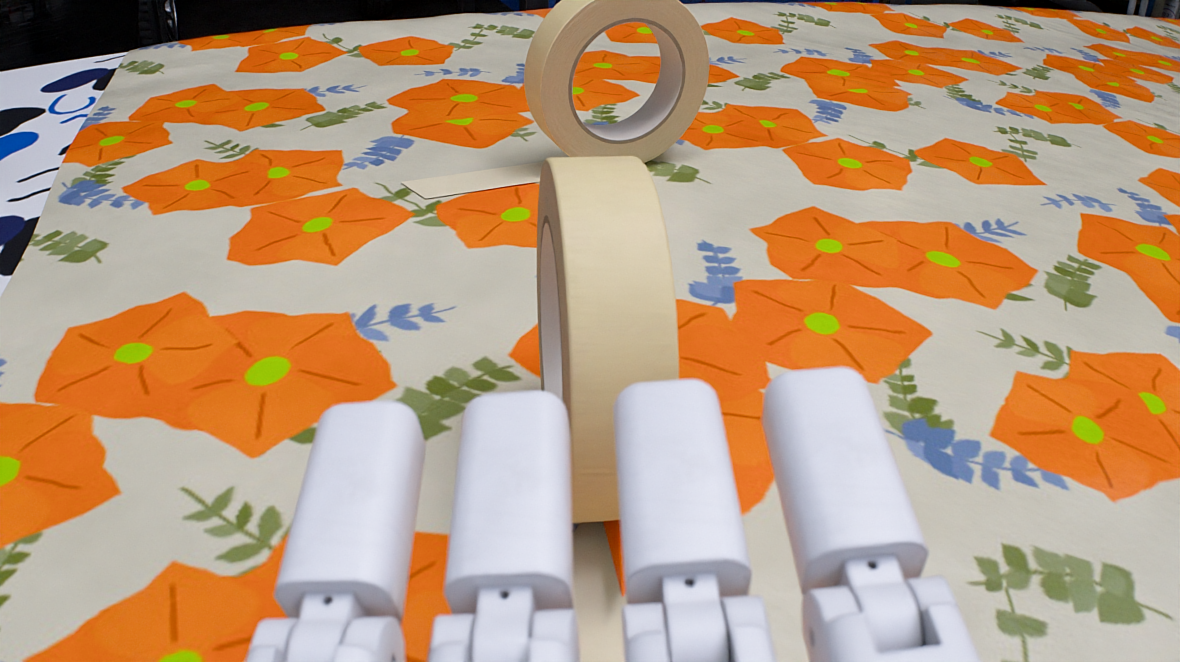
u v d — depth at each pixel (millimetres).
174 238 321
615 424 105
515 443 100
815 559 86
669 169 392
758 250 327
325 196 356
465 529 91
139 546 189
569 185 167
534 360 260
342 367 253
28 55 1972
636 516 91
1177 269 333
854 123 463
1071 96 552
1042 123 492
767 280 308
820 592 83
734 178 387
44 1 1944
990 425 240
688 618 81
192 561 187
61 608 171
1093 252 342
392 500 96
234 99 466
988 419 243
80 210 341
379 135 418
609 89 492
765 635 78
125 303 279
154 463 214
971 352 273
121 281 292
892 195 380
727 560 85
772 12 674
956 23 715
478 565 87
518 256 316
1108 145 467
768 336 276
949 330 284
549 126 360
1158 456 229
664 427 100
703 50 370
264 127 427
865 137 445
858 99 502
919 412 245
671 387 105
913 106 499
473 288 295
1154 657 169
